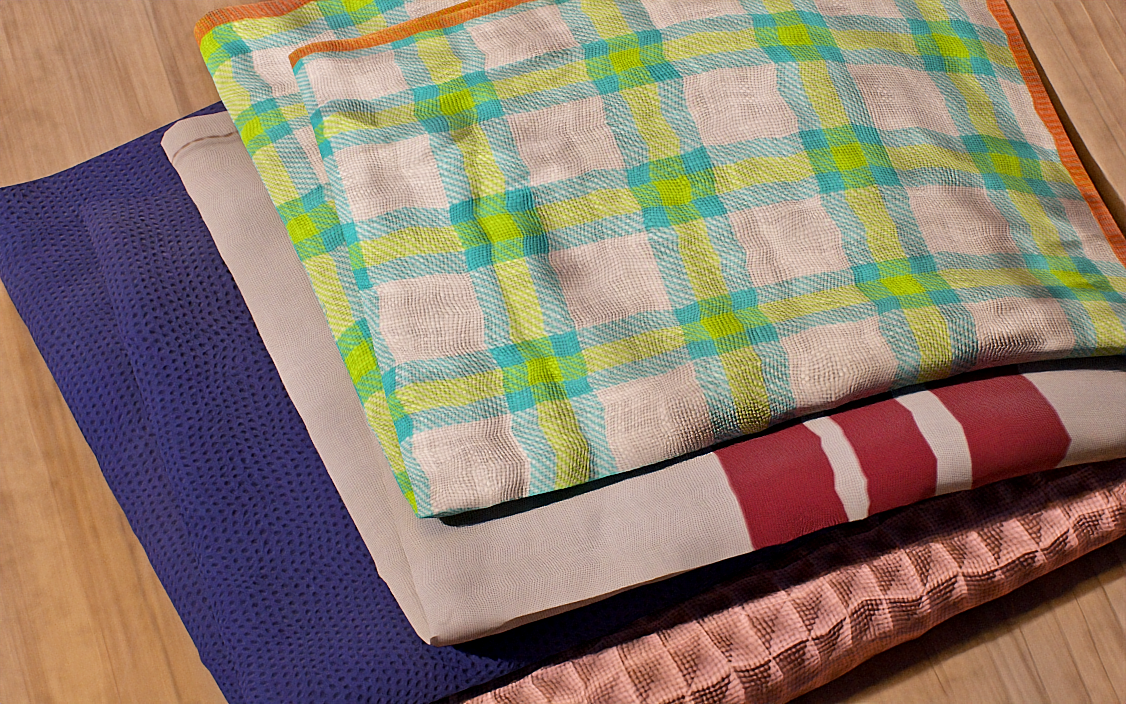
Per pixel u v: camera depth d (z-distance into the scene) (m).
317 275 0.533
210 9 0.599
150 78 0.589
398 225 0.533
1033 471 0.502
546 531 0.498
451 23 0.577
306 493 0.513
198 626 0.502
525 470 0.501
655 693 0.488
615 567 0.487
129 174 0.570
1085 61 0.580
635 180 0.538
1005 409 0.504
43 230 0.559
